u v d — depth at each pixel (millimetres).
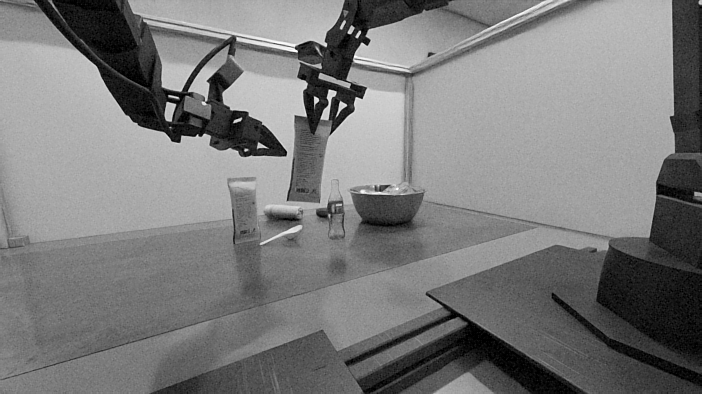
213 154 951
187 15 1366
